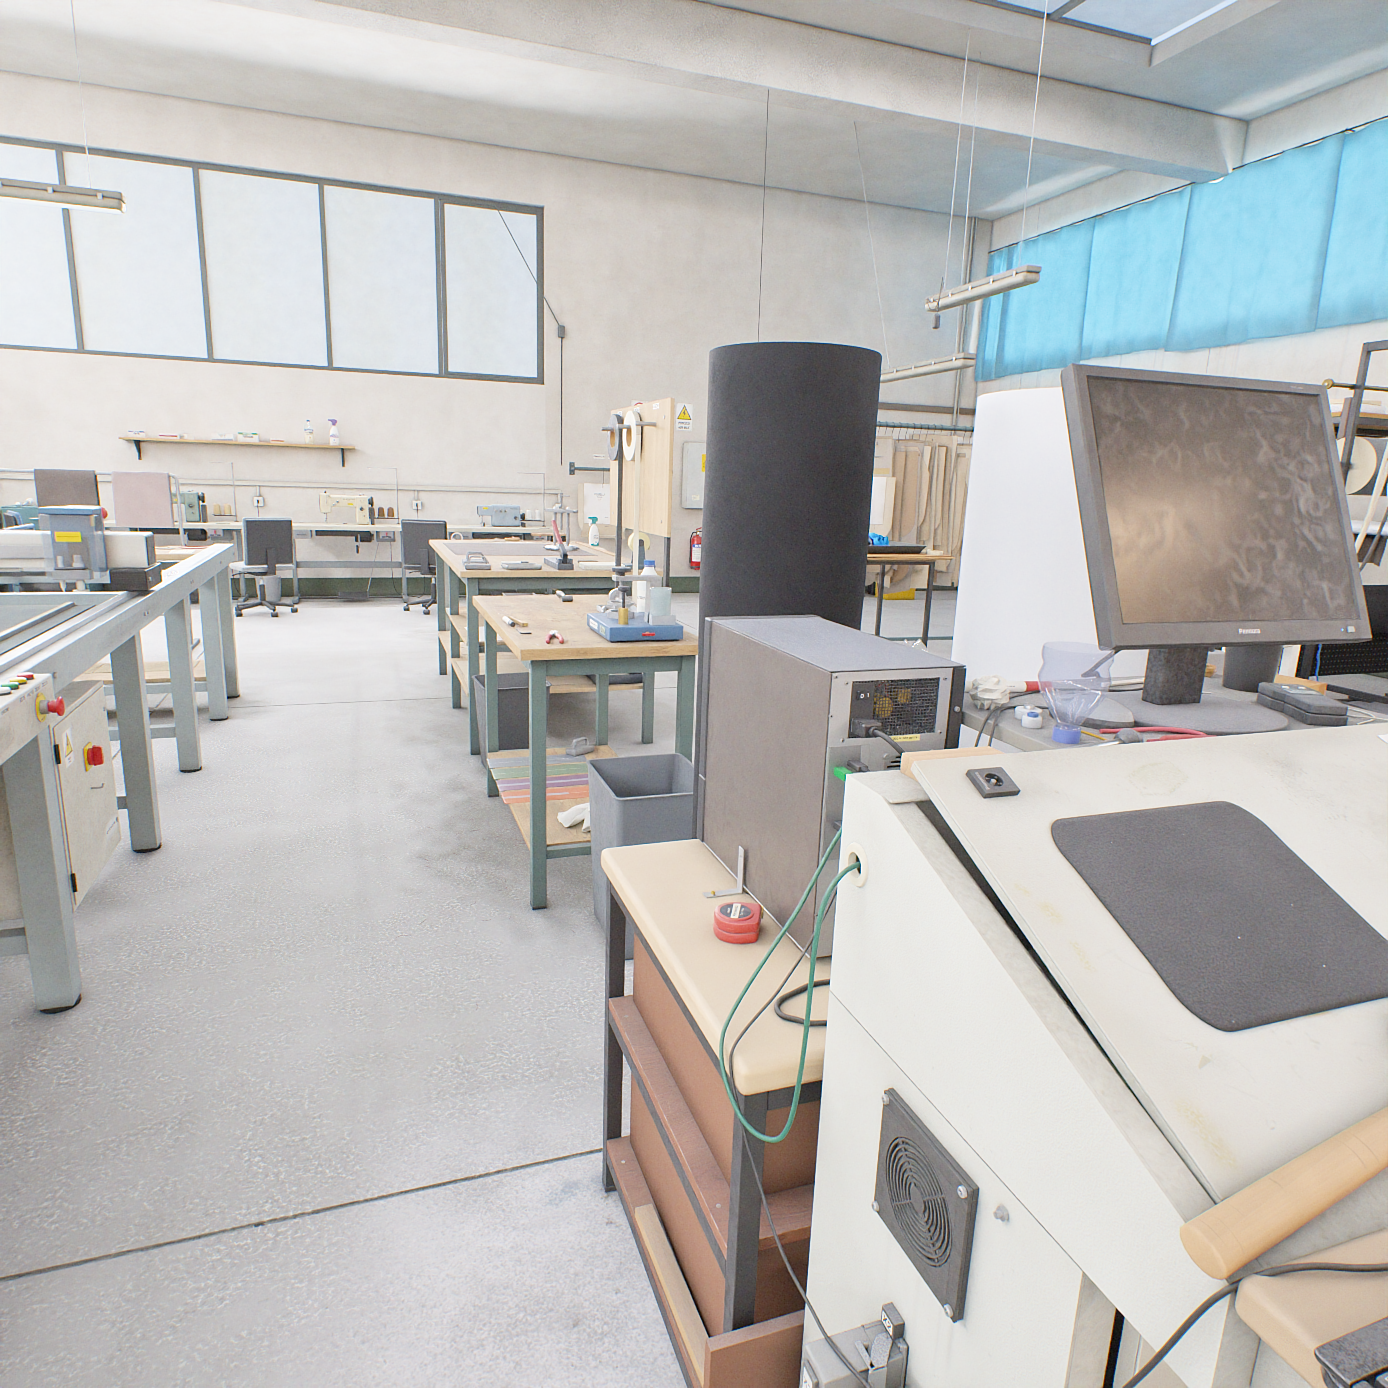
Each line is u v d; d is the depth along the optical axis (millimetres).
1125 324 9321
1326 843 898
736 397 1672
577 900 2960
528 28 6038
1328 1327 500
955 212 11014
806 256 10618
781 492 1668
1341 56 6827
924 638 6373
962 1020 780
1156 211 8864
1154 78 7292
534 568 4343
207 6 6660
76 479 6281
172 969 2477
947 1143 809
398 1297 1519
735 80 6548
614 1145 1714
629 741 4761
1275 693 1311
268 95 8227
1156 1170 597
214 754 4316
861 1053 948
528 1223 1678
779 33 6572
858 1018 951
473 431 9835
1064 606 1693
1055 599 1700
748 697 1416
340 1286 1536
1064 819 854
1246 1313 527
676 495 10745
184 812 3589
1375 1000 741
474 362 9771
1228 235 8157
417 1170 1796
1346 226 7215
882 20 6530
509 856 3282
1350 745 1054
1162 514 1152
